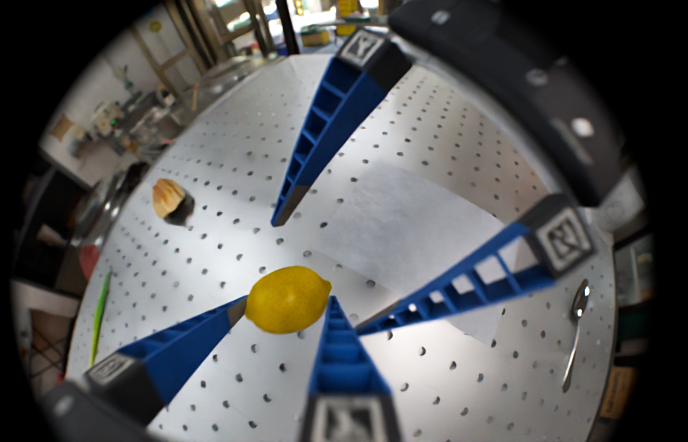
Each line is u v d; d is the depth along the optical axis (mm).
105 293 325
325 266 289
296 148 105
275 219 138
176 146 460
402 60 63
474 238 277
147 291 315
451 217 291
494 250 63
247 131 415
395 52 57
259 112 441
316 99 85
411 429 213
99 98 751
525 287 61
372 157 341
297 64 551
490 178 307
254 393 247
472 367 226
